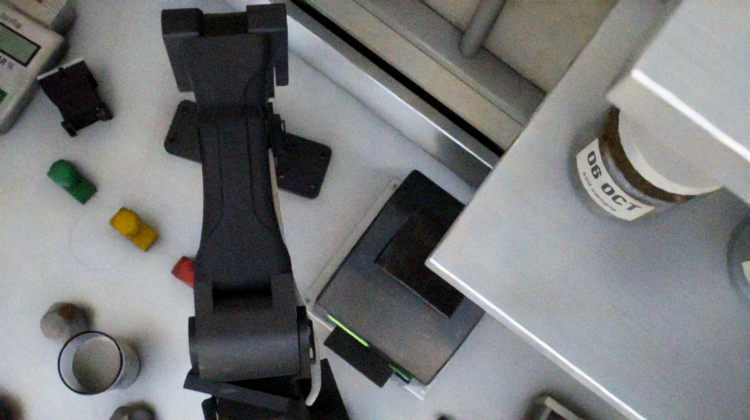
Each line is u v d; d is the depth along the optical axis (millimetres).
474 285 563
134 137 1088
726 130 232
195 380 585
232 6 1133
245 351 575
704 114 232
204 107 620
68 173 1004
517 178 581
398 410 1052
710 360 568
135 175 1078
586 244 576
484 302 563
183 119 1088
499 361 1076
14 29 1067
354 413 1046
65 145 1077
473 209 573
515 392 1070
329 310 962
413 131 1087
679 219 586
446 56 851
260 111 621
